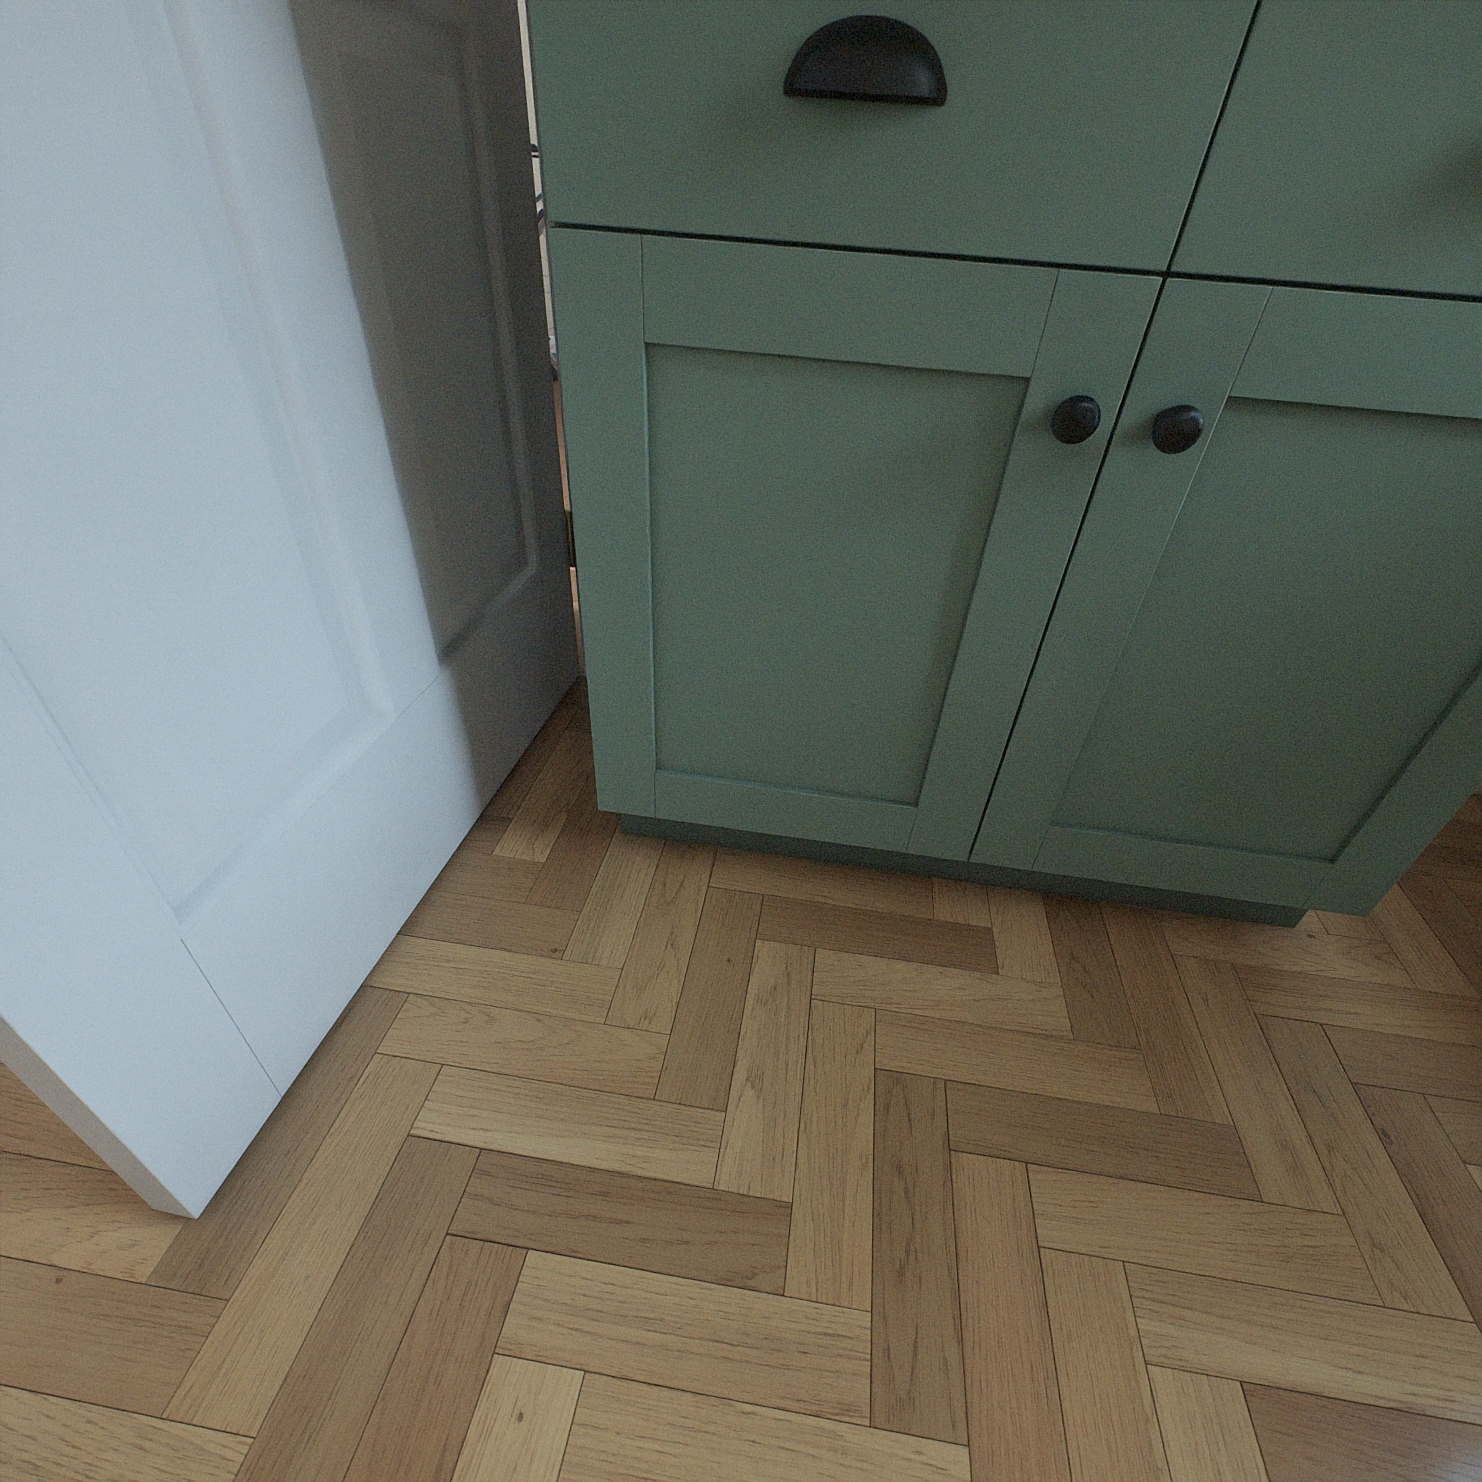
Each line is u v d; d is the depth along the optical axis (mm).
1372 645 663
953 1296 609
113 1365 543
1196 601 661
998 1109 736
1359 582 632
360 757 731
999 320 548
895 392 593
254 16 495
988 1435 542
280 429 583
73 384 424
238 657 569
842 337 568
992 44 462
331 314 603
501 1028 772
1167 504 608
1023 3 450
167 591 502
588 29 483
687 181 524
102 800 479
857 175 509
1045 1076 766
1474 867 1057
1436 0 427
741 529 678
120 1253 597
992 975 861
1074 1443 541
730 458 641
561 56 493
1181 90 463
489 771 1014
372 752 748
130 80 428
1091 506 617
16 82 375
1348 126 462
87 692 463
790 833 885
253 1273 592
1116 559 640
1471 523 593
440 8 681
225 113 486
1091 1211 667
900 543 666
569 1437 527
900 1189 671
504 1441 524
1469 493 581
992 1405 555
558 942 861
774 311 564
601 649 766
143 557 481
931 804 829
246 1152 662
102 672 468
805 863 984
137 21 429
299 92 539
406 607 767
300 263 564
